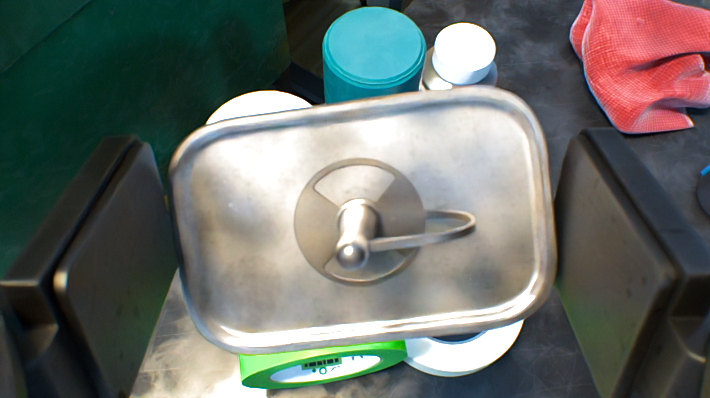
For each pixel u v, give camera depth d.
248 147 0.111
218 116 0.264
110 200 0.085
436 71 0.474
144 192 0.099
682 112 0.549
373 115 0.109
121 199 0.089
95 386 0.084
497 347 0.427
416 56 0.333
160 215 0.107
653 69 0.524
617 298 0.083
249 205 0.112
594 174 0.091
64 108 0.624
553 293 0.472
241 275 0.114
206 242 0.113
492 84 0.475
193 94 0.816
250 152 0.111
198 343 0.450
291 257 0.113
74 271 0.074
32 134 0.605
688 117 0.548
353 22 0.344
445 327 0.109
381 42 0.337
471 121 0.108
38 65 0.565
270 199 0.112
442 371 0.423
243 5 0.804
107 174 0.089
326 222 0.111
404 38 0.339
